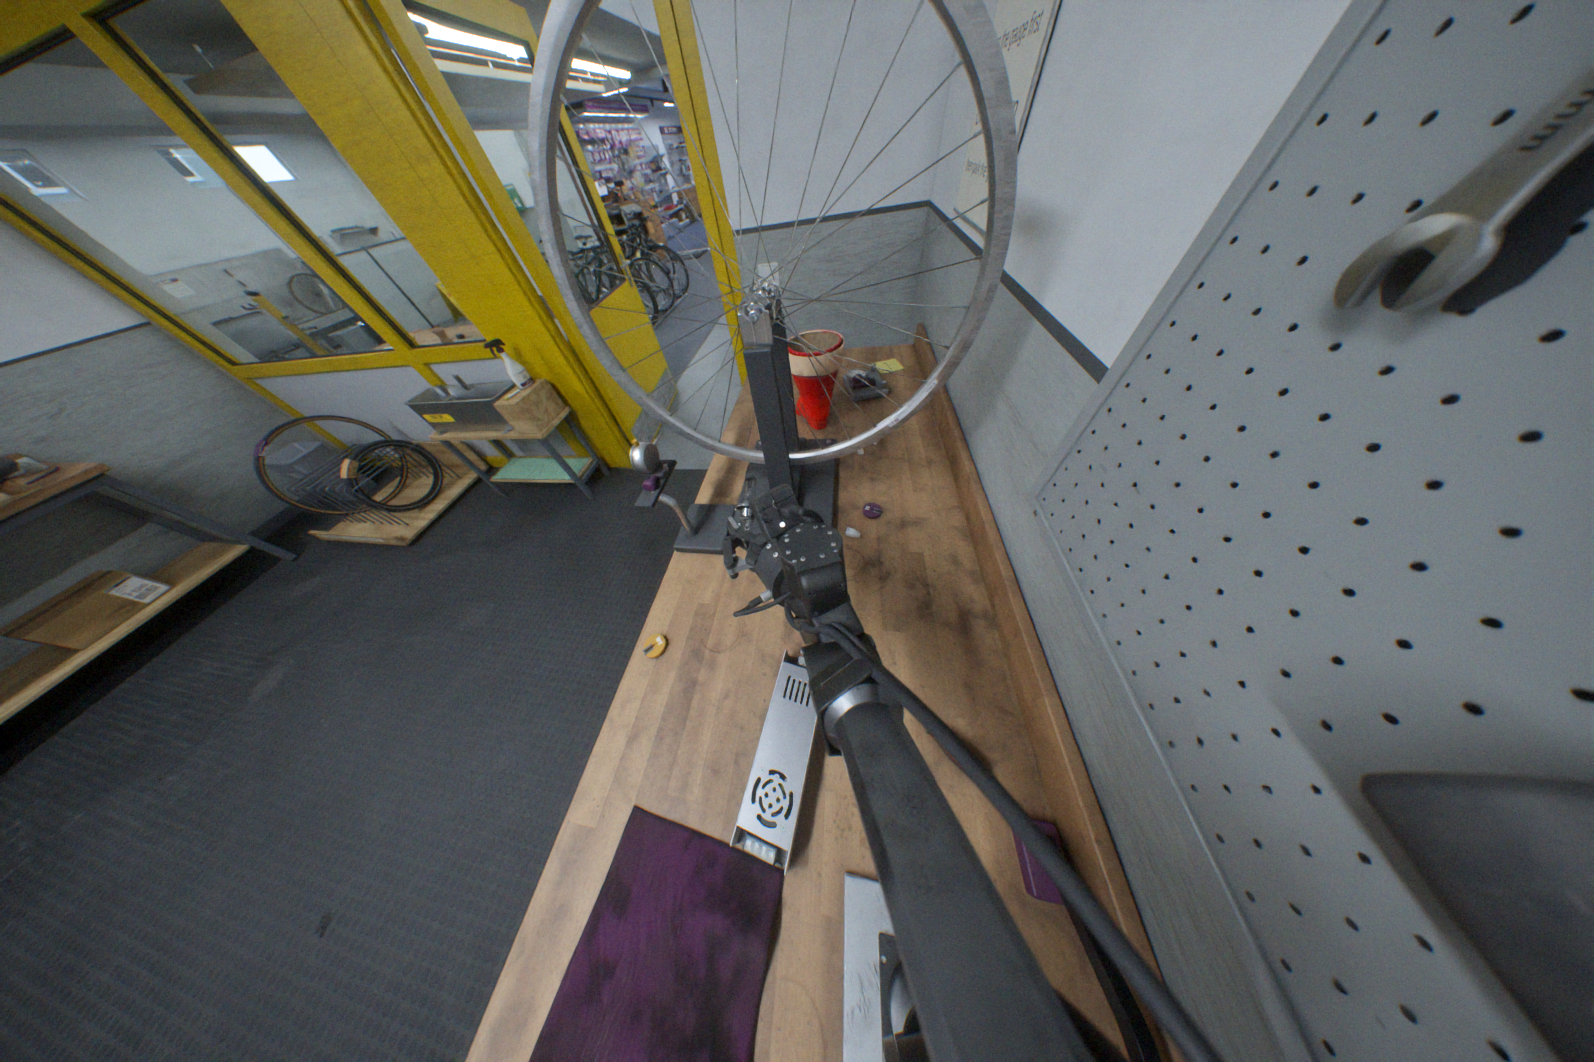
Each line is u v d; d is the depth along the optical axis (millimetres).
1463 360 133
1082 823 324
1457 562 134
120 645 1925
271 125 2997
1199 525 230
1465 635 132
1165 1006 84
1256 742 196
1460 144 135
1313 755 173
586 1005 328
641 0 2554
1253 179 201
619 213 7296
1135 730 271
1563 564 114
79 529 1842
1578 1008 80
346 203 6599
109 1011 968
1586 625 110
